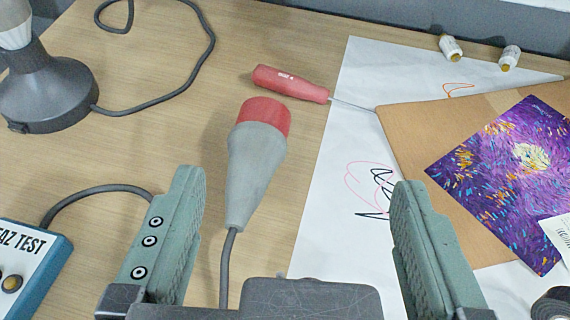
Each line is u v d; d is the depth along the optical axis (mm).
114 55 534
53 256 342
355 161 444
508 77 534
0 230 350
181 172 172
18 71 419
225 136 459
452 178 429
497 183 427
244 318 81
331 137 463
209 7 605
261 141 383
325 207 408
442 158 444
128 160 435
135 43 550
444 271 134
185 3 604
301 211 405
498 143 459
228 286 339
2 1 357
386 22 612
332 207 409
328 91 482
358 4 601
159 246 136
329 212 405
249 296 86
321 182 426
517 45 584
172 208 152
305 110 487
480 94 507
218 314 106
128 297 118
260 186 371
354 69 533
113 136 454
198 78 513
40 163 429
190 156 441
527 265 374
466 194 418
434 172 433
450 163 441
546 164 443
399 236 172
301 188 421
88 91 463
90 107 468
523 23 556
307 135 464
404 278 160
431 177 429
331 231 393
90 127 460
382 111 473
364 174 434
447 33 599
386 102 499
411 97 506
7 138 447
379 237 391
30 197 404
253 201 363
